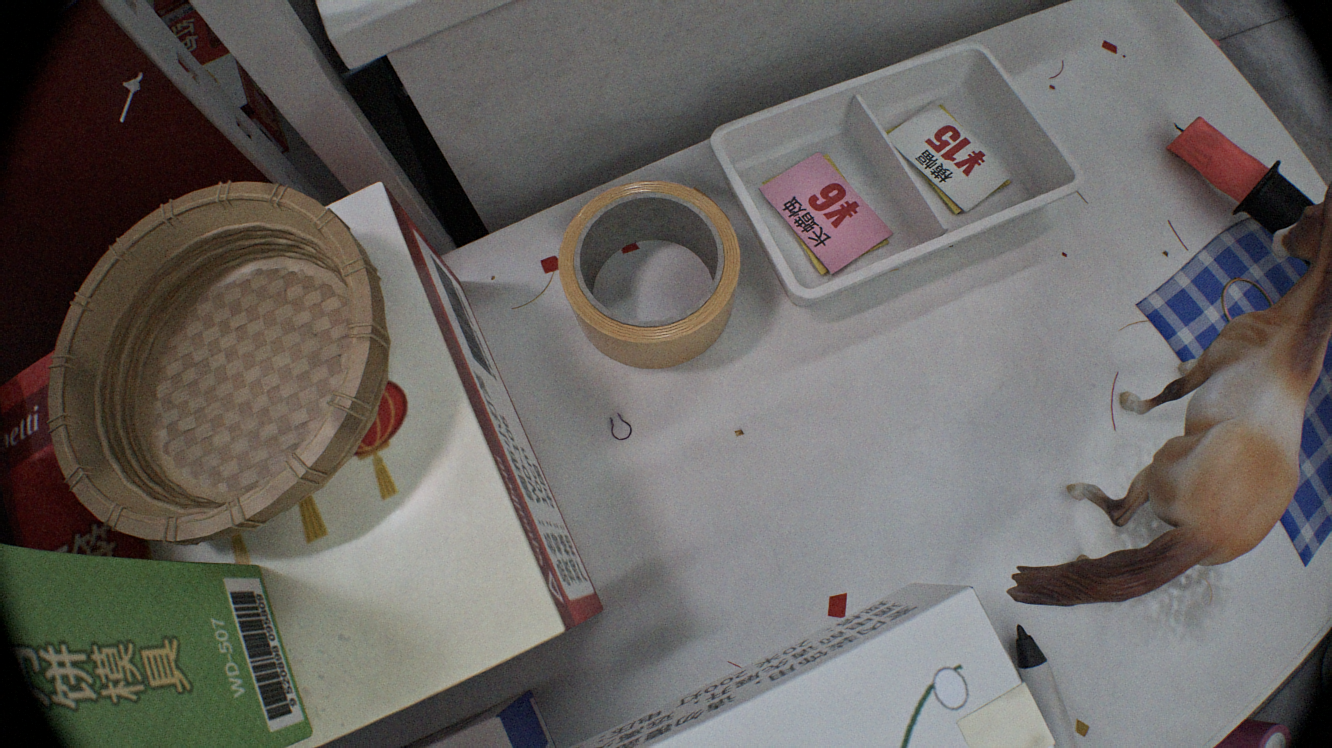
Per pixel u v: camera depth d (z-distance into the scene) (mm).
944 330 373
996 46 439
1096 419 356
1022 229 393
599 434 358
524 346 375
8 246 265
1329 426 349
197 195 236
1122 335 371
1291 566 326
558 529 311
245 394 248
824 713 203
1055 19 448
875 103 409
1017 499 343
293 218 239
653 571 335
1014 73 431
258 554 234
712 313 328
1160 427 353
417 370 255
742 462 352
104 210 288
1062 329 373
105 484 207
